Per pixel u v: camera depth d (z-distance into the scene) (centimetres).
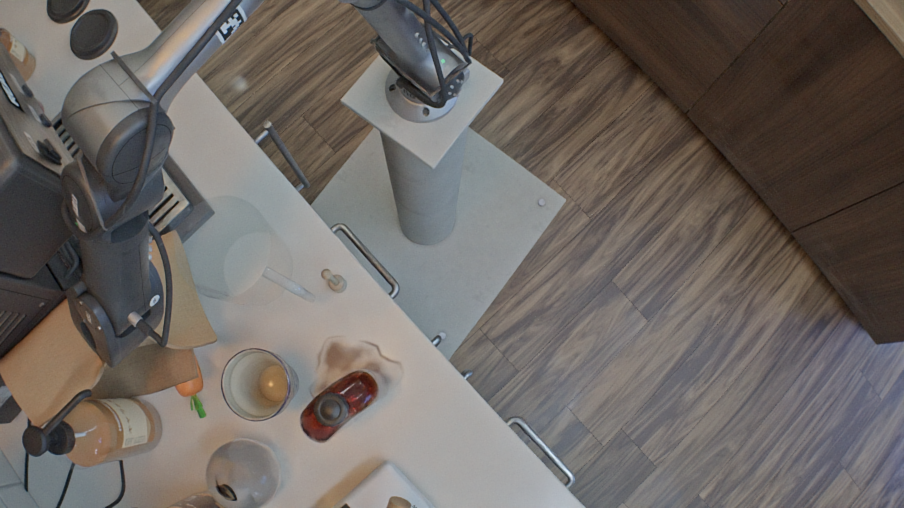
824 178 140.6
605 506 164.9
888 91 104.3
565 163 181.0
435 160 93.3
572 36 187.9
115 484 79.6
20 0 92.8
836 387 169.8
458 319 172.4
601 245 177.1
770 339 172.5
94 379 64.4
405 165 109.3
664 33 156.3
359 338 83.4
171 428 81.1
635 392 170.2
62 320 66.0
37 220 53.9
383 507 74.9
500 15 189.0
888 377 170.1
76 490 79.3
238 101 184.1
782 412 168.8
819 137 132.6
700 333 172.9
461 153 113.3
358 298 84.3
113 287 54.4
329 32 187.9
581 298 174.6
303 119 183.1
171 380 77.5
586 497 165.3
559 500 79.8
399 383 82.4
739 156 166.8
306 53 186.7
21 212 51.0
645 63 173.8
